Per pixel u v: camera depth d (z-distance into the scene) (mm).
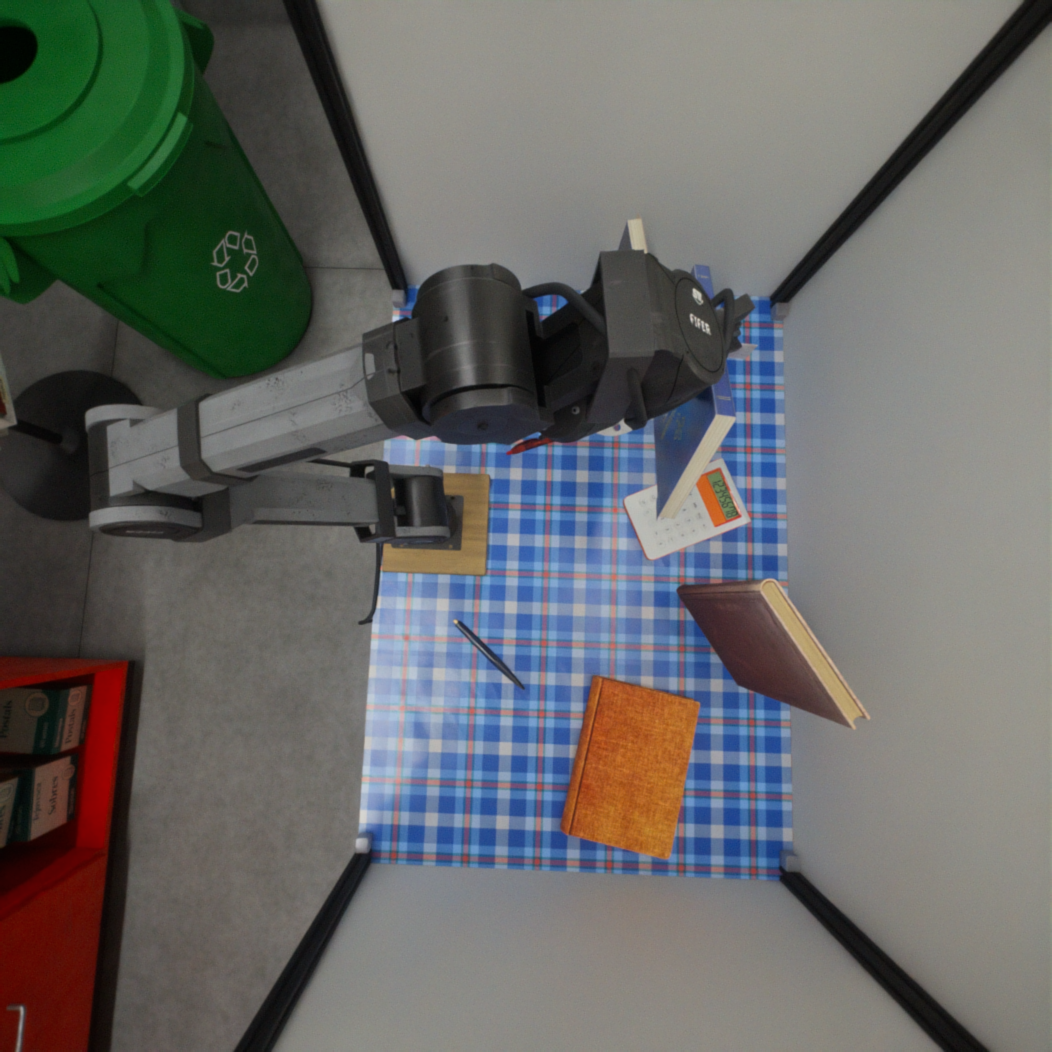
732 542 729
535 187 582
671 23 413
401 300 751
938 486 472
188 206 1005
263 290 1310
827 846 613
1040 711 375
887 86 455
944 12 398
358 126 514
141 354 1575
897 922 501
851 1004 470
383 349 244
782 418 748
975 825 422
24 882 1164
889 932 511
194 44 1042
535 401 244
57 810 1287
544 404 263
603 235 654
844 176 551
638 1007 457
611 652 713
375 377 245
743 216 613
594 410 267
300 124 1656
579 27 418
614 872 682
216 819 1429
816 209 598
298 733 1452
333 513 494
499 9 408
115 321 1587
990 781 411
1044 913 367
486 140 525
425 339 237
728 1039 427
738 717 703
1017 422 400
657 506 507
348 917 568
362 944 525
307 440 276
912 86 455
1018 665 392
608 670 710
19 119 831
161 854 1419
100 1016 1376
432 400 236
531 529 732
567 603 720
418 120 505
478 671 711
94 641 1482
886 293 549
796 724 687
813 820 642
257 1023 401
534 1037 421
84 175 845
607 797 666
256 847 1420
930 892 464
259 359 1491
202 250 1091
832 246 636
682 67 446
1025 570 389
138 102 848
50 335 1583
